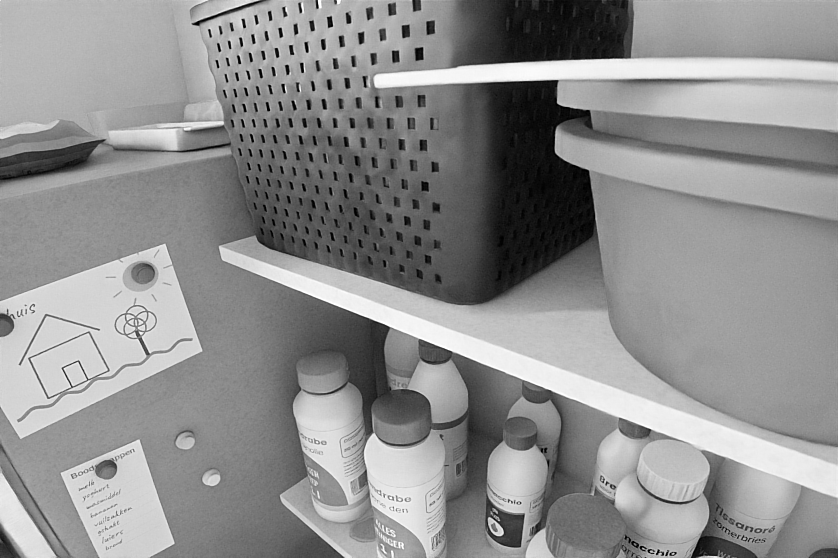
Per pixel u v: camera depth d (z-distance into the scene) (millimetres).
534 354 283
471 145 284
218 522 660
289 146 397
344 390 584
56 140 533
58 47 864
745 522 427
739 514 430
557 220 388
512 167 309
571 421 653
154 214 497
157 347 535
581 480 677
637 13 223
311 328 694
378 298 370
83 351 477
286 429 710
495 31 256
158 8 976
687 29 180
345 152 354
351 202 373
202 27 412
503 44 263
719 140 165
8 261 409
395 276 375
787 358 178
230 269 578
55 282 443
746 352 191
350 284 399
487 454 744
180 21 993
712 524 463
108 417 512
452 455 626
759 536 426
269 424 684
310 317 688
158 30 990
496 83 271
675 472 401
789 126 131
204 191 530
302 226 435
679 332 217
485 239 317
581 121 282
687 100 154
